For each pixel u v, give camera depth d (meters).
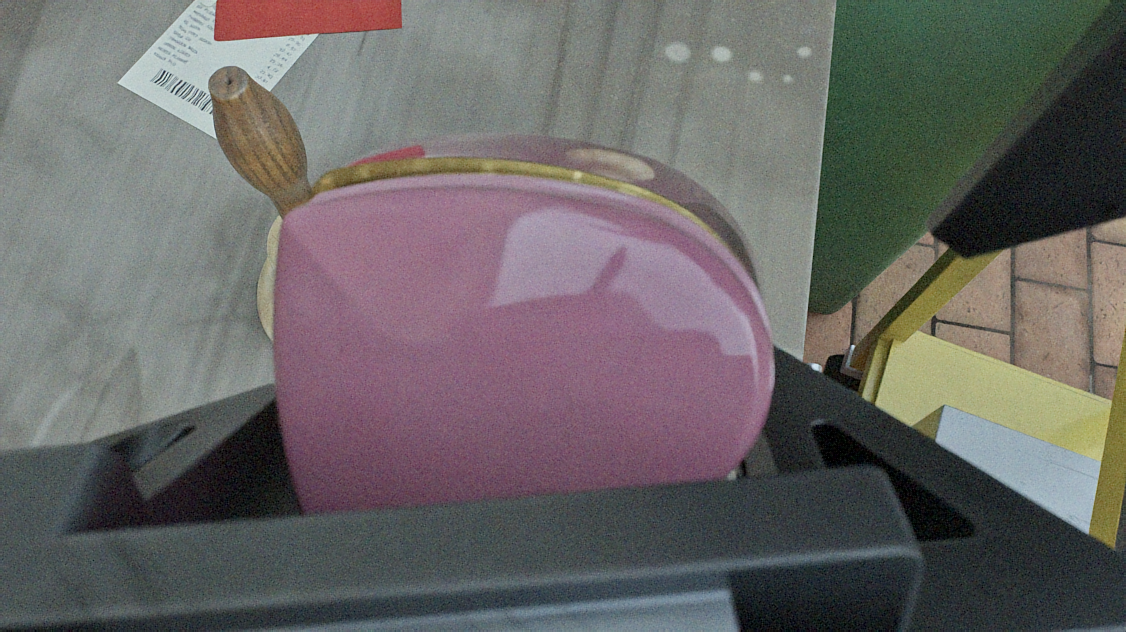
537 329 0.085
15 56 0.463
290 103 0.453
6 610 0.055
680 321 0.084
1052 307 1.337
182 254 0.423
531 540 0.056
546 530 0.057
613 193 0.093
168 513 0.075
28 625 0.054
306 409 0.090
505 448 0.088
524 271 0.084
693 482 0.059
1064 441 1.038
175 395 0.398
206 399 0.397
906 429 0.096
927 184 0.920
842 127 0.852
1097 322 1.328
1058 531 0.083
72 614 0.054
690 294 0.084
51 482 0.064
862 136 0.860
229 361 0.404
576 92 0.457
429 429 0.088
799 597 0.056
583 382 0.086
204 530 0.059
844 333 1.320
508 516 0.058
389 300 0.086
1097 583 0.078
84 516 0.062
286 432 0.092
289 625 0.055
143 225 0.428
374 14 0.473
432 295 0.085
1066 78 0.074
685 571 0.053
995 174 0.076
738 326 0.084
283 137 0.287
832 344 1.314
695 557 0.054
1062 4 0.647
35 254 0.422
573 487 0.089
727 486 0.058
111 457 0.067
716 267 0.084
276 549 0.057
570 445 0.088
